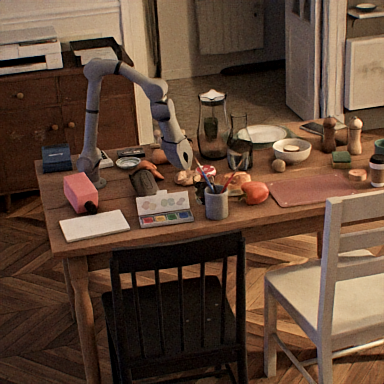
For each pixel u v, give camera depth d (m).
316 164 2.930
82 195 2.631
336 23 4.879
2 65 4.115
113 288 2.217
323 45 4.985
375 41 4.877
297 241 3.924
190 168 2.970
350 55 4.883
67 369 3.097
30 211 4.432
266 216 2.570
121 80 4.236
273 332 2.886
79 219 2.606
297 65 5.441
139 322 2.308
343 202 2.206
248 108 5.805
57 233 2.550
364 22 4.928
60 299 3.569
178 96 6.168
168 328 2.530
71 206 2.730
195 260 2.210
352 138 2.965
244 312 2.370
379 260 2.355
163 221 2.548
